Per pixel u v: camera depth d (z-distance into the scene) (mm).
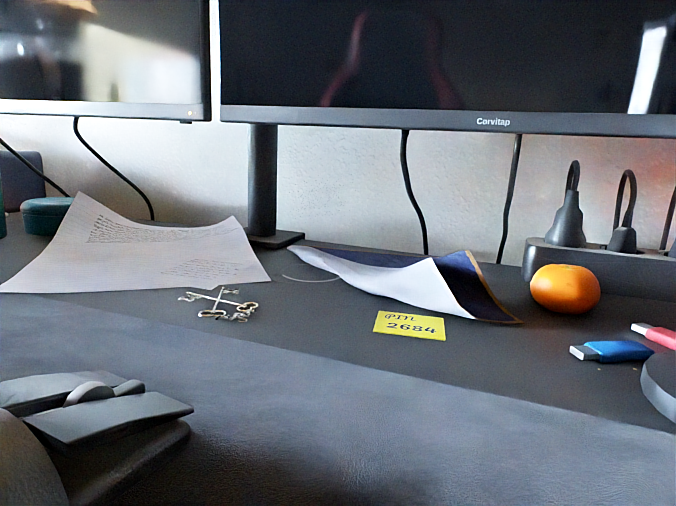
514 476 173
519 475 173
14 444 128
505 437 196
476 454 184
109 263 439
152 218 698
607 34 328
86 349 256
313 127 599
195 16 436
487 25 353
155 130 686
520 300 394
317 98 412
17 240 514
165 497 154
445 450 186
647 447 195
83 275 398
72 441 130
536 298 372
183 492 156
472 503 158
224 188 666
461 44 362
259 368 245
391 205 586
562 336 319
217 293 371
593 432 203
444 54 368
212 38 622
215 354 258
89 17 478
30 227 544
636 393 246
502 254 535
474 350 289
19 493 121
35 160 699
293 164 620
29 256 451
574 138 499
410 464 176
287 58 414
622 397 241
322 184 612
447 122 379
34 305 317
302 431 193
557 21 337
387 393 227
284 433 191
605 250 432
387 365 262
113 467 148
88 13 477
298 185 625
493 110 364
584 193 507
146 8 452
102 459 151
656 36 319
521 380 253
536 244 445
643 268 413
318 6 394
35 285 363
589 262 428
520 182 527
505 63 354
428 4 364
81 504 135
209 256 484
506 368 266
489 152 532
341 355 272
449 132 542
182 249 509
